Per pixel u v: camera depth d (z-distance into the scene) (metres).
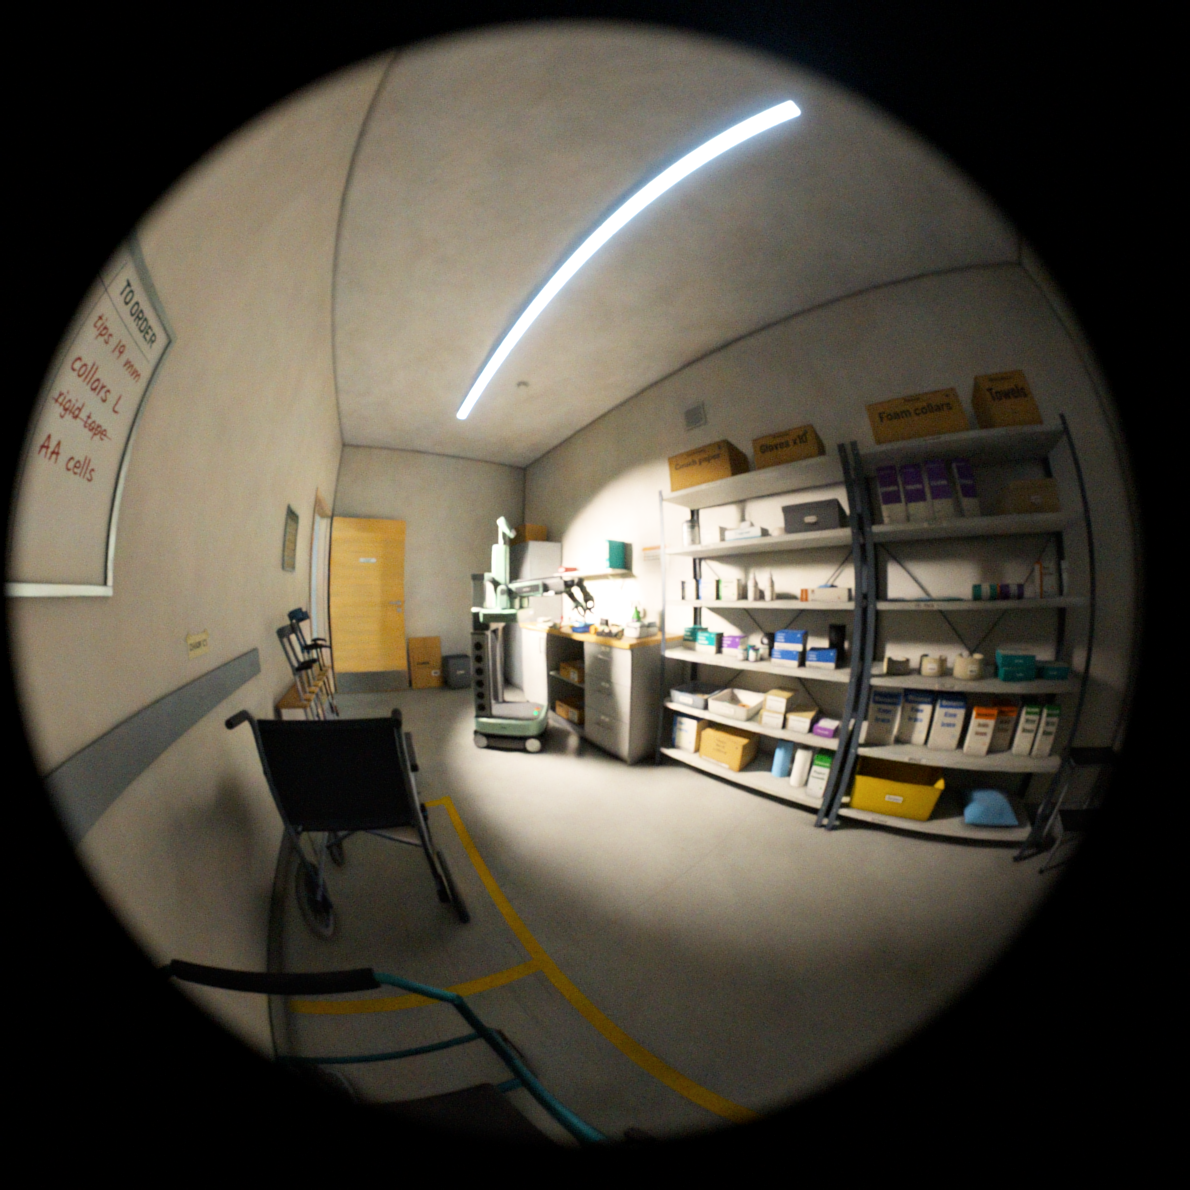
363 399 2.356
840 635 1.283
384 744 0.710
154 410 0.202
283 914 0.388
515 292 1.448
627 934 0.663
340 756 0.638
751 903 0.696
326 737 0.625
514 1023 0.278
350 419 2.646
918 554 1.005
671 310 1.584
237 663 0.780
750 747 1.579
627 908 0.796
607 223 0.901
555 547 3.695
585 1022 0.295
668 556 2.461
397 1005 0.242
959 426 0.557
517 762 2.041
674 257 1.127
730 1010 0.254
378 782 0.681
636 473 2.745
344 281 1.005
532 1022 0.289
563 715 2.702
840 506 1.169
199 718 0.445
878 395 1.058
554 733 2.565
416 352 1.893
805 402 1.457
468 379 2.375
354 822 0.623
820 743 1.117
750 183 0.503
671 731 2.234
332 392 1.997
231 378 0.499
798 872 0.773
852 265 0.738
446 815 1.358
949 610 0.853
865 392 1.121
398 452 3.593
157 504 0.304
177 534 0.413
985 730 0.473
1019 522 0.382
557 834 1.288
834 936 0.379
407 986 0.128
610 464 3.039
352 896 0.646
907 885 0.394
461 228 0.890
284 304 0.613
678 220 0.857
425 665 3.707
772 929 0.534
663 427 2.459
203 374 0.343
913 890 0.351
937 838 0.503
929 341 0.667
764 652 1.550
